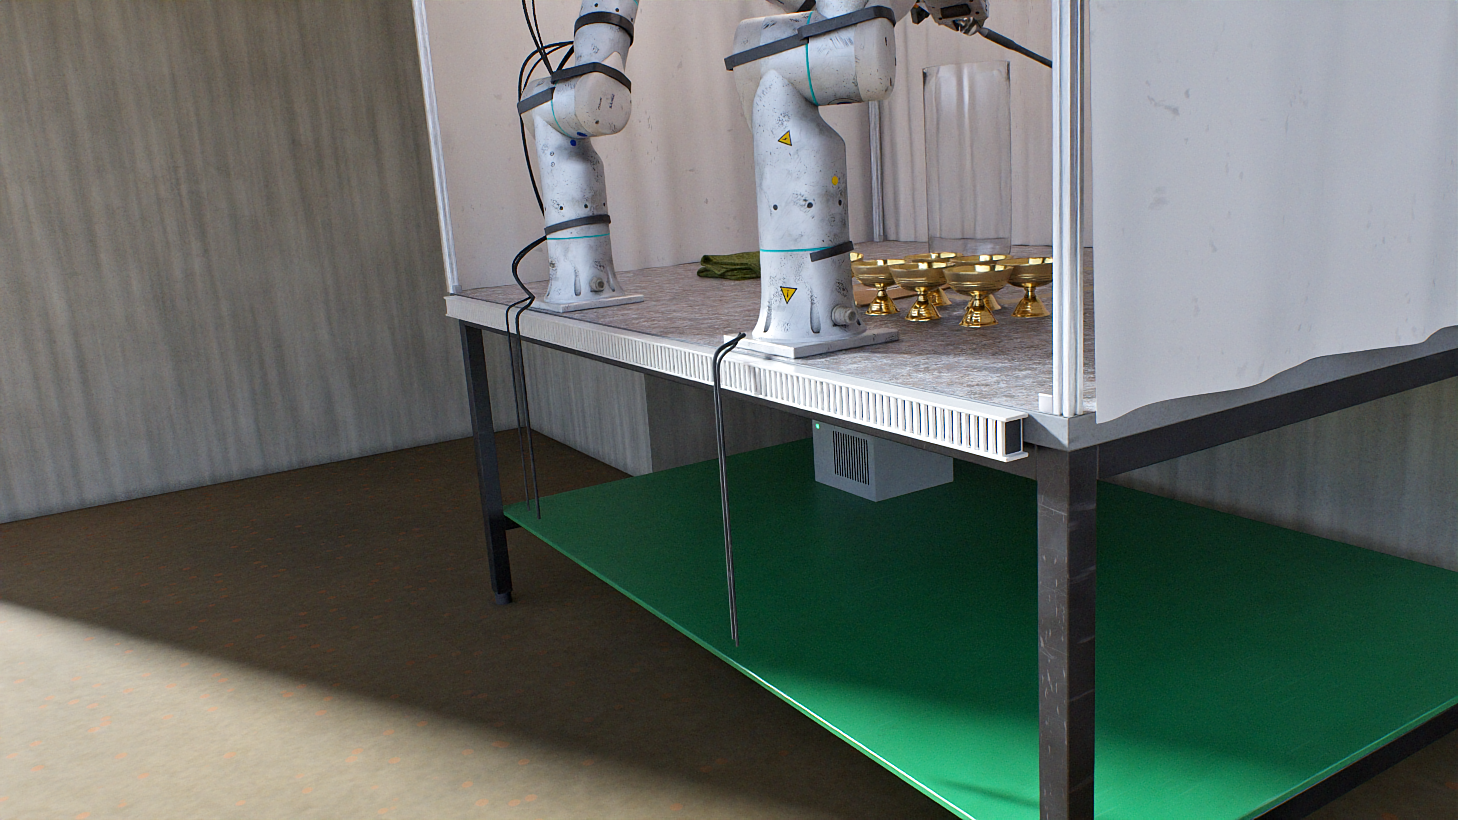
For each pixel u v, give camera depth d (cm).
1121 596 197.1
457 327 454.6
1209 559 211.2
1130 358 103.6
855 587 209.8
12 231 372.4
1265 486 241.9
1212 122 104.6
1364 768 145.1
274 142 408.8
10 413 380.5
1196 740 148.9
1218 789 137.6
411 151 434.1
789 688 171.7
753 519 253.9
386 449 447.8
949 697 165.3
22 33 365.1
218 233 404.2
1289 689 160.6
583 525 258.3
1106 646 178.2
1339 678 162.7
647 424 369.6
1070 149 98.5
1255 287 109.6
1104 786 139.9
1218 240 107.0
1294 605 188.4
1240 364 110.3
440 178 256.6
